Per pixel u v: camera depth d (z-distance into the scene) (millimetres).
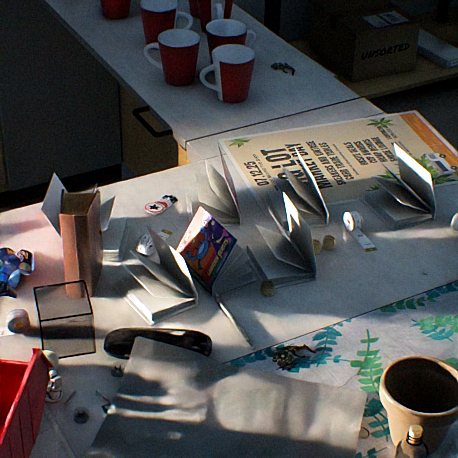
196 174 1808
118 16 2463
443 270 1676
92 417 1390
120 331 1493
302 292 1621
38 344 1509
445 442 1364
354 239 1743
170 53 2136
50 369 1423
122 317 1563
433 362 1353
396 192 1794
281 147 1989
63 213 1512
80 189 3511
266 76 2238
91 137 3356
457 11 4430
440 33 4239
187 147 2002
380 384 1313
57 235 1735
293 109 2117
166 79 2192
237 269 1641
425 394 1370
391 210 1788
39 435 1357
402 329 1551
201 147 1983
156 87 2185
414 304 1601
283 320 1564
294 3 4073
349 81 3865
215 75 2113
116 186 1864
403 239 1745
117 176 3578
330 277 1655
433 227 1777
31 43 3076
